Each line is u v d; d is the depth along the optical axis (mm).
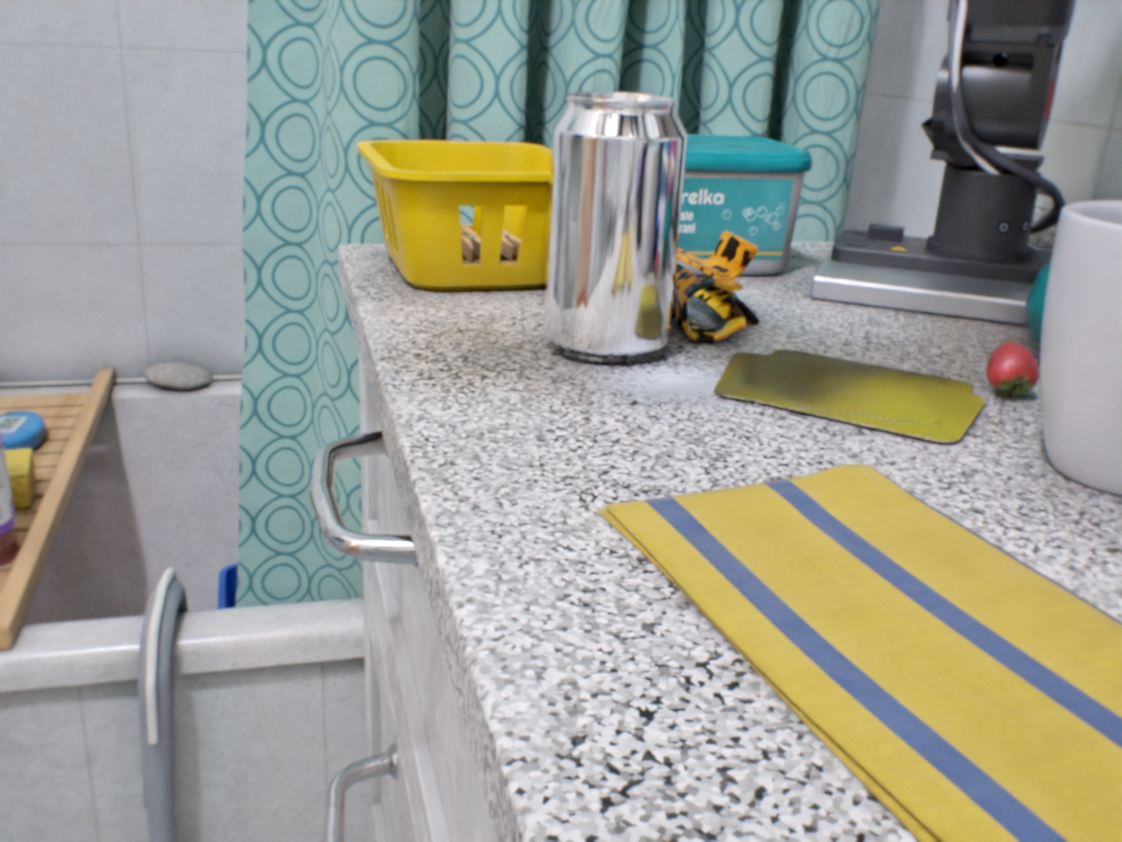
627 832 231
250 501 1004
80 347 1476
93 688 910
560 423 461
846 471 411
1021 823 234
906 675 287
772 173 717
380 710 857
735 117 908
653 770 250
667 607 320
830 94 922
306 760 987
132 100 1384
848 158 943
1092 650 303
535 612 314
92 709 917
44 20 1328
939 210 729
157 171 1421
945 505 399
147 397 1465
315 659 939
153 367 1470
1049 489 417
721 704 276
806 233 966
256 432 983
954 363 572
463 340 570
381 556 458
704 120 925
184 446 1495
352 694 975
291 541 1029
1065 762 256
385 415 490
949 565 348
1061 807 241
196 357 1519
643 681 284
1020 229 706
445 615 330
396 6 798
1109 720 272
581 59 867
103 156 1399
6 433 1210
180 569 1542
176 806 971
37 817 940
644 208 508
